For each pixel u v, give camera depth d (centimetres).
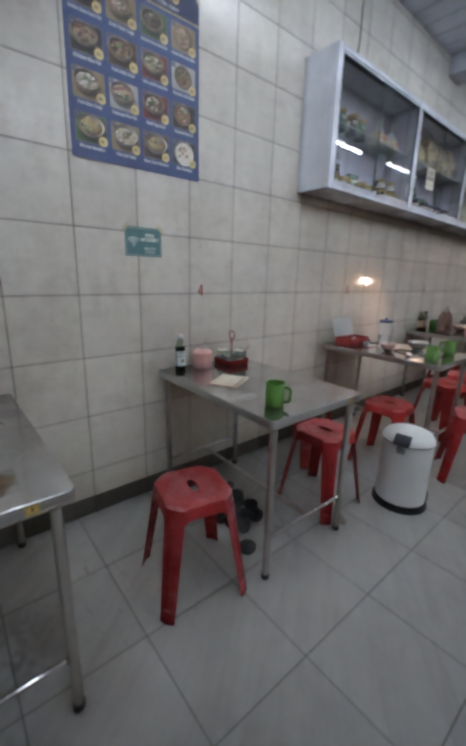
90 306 167.1
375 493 208.5
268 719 103.0
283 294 248.7
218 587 147.0
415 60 289.6
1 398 145.5
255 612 136.4
